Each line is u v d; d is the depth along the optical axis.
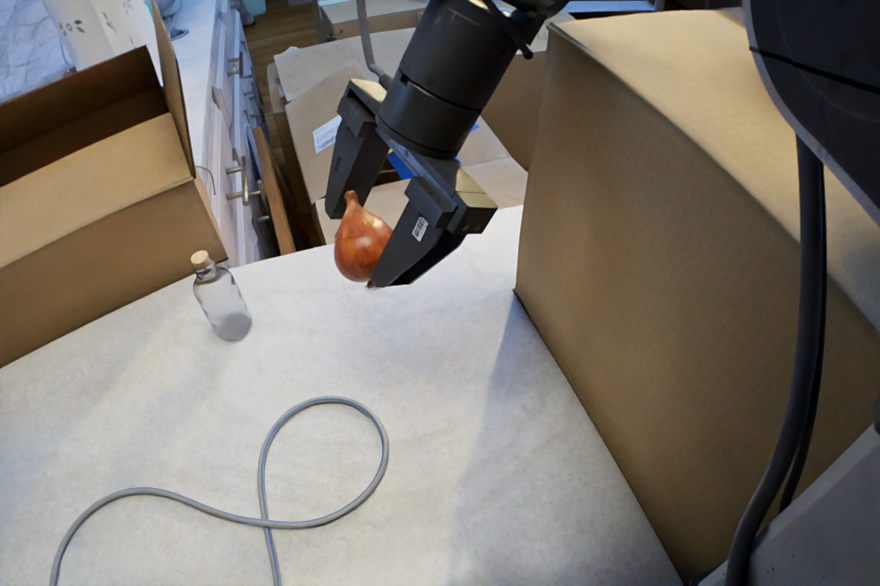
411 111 0.289
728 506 0.292
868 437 0.098
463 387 0.474
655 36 0.295
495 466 0.433
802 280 0.129
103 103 0.566
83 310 0.513
